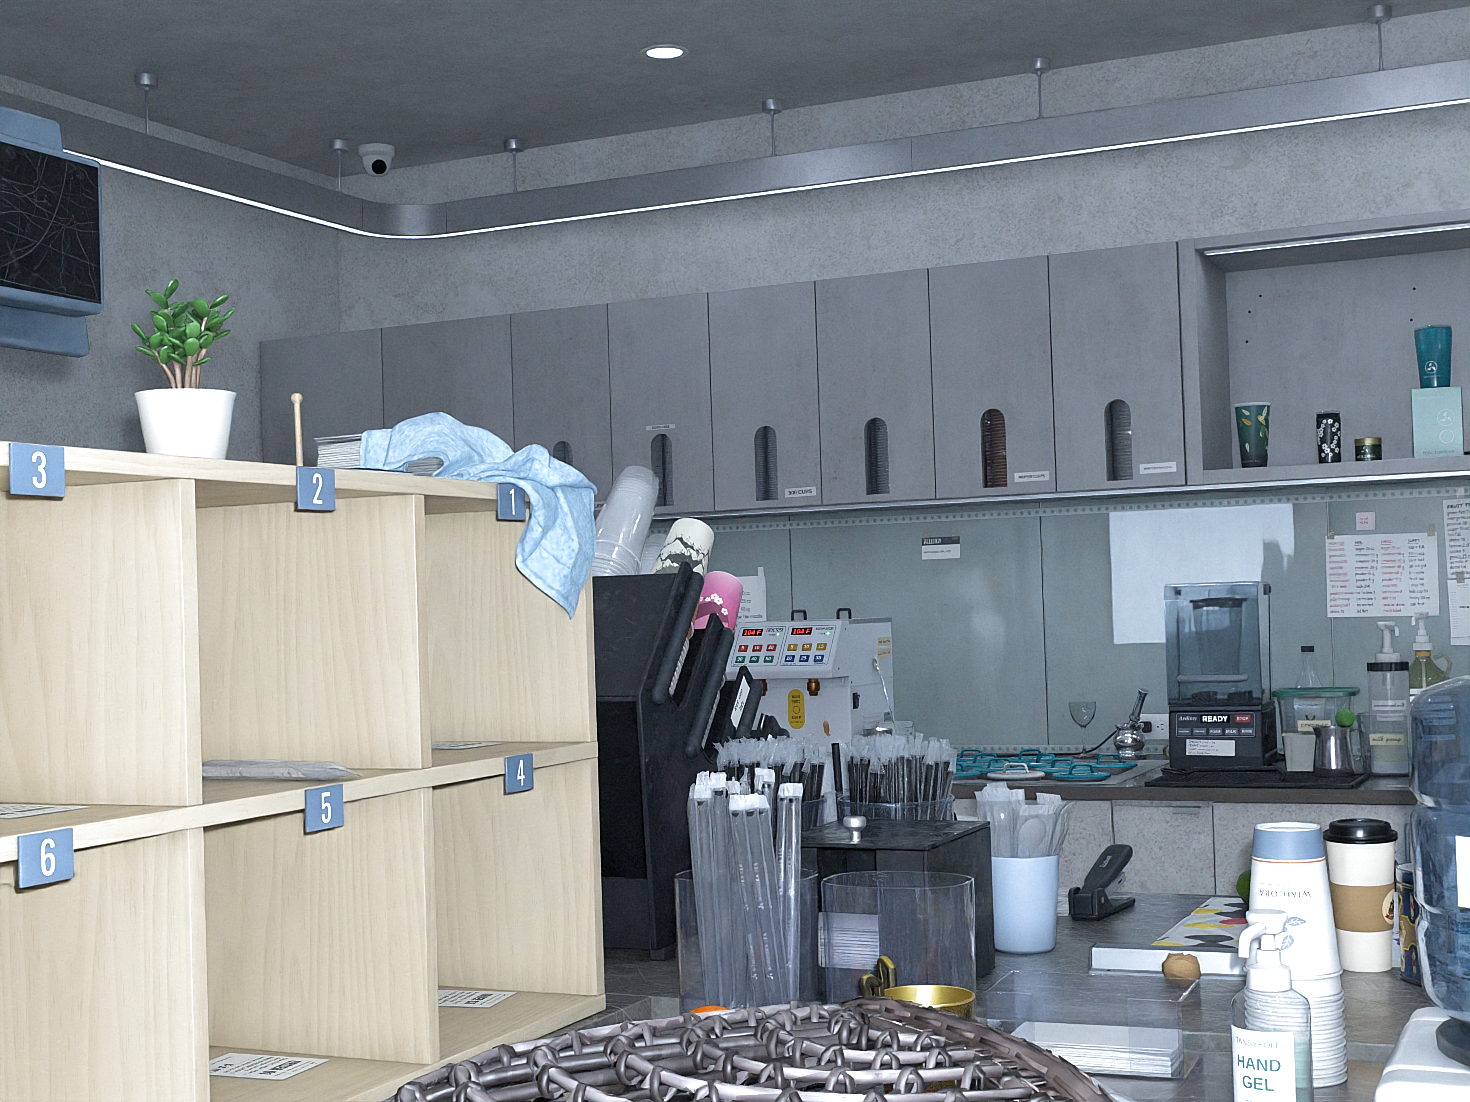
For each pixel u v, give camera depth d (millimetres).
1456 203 4925
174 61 5037
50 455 1396
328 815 1676
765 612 5727
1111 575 5285
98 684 1561
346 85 5316
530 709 2144
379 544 1839
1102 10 4853
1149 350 4827
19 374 5119
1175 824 4344
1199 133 5067
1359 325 5005
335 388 5896
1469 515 4893
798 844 2043
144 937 1538
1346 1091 1717
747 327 5303
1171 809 4348
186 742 1522
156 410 1681
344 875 1853
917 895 2072
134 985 1542
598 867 2119
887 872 2087
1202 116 5063
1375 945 2188
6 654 1604
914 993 1715
